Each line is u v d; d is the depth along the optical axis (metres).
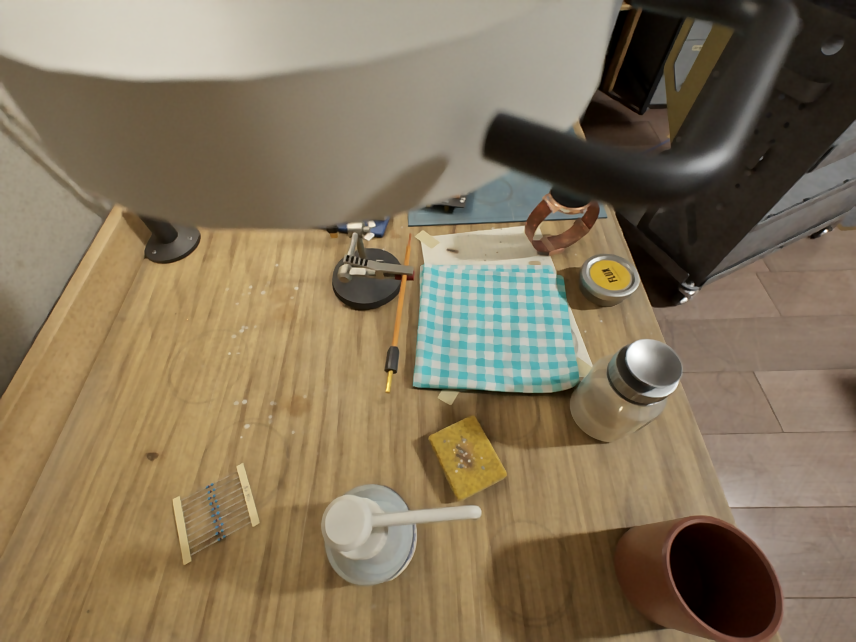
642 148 1.805
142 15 0.067
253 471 0.345
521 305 0.419
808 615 0.893
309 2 0.067
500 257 0.462
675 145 1.123
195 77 0.055
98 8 0.070
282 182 0.067
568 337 0.397
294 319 0.429
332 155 0.065
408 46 0.057
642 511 0.315
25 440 0.339
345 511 0.196
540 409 0.363
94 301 0.412
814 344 1.247
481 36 0.059
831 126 0.805
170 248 0.481
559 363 0.379
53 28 0.066
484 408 0.366
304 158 0.064
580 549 0.303
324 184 0.068
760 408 1.148
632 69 1.995
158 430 0.369
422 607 0.288
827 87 0.787
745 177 0.992
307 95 0.057
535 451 0.344
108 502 0.337
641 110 1.922
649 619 0.273
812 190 1.114
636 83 2.024
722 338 1.273
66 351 0.379
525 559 0.301
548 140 0.058
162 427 0.370
